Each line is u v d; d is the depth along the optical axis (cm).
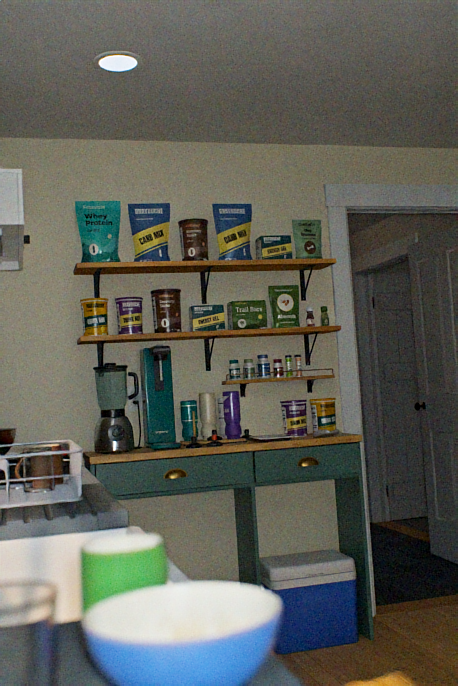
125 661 52.0
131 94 304.9
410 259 502.7
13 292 341.6
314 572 333.8
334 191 382.8
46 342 343.7
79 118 327.7
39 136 347.0
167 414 338.9
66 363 345.2
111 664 53.0
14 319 340.8
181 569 351.7
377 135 375.5
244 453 328.1
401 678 294.2
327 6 243.3
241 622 62.9
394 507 616.7
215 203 368.9
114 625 61.7
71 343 346.5
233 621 63.4
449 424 463.9
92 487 198.1
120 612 62.6
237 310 351.1
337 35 264.1
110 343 351.0
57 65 274.2
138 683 52.3
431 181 400.1
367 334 624.8
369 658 317.3
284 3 239.7
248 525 335.5
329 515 372.1
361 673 301.7
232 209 359.0
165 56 272.3
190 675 51.4
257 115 337.4
